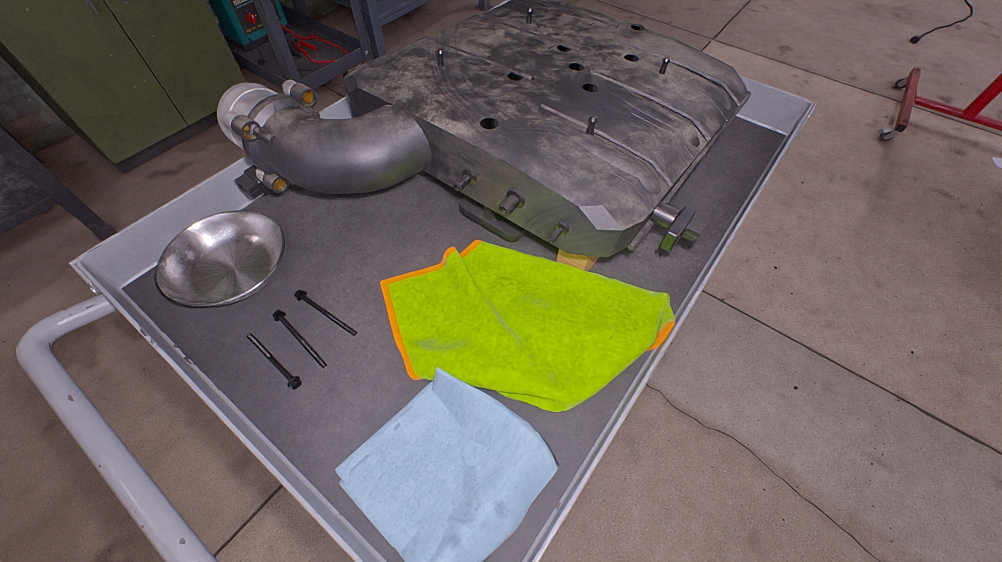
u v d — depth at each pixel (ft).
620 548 3.458
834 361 4.392
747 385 4.232
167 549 1.033
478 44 1.780
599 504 3.633
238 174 1.832
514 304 1.622
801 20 8.401
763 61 7.554
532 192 1.333
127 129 5.423
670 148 1.448
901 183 5.858
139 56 5.146
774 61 7.557
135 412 4.027
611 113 1.512
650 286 1.702
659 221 1.380
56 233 5.224
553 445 1.361
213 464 3.780
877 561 3.425
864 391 4.210
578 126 1.438
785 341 4.505
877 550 3.467
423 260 1.763
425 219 1.888
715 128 1.625
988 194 5.756
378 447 1.347
